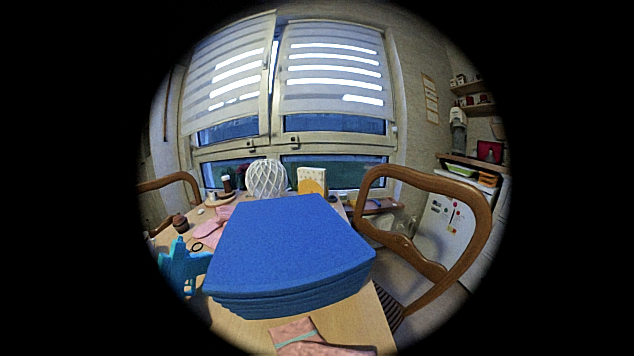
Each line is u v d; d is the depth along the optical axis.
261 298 0.068
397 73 0.611
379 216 0.804
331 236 0.145
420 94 0.611
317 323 0.088
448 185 0.203
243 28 0.328
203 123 0.512
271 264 0.096
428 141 0.724
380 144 0.817
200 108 0.473
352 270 0.096
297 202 0.239
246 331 0.053
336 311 0.108
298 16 0.389
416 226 0.964
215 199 0.405
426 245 0.714
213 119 0.518
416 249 0.256
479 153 0.410
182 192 0.654
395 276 0.659
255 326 0.065
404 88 0.603
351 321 0.089
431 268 0.188
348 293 0.122
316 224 0.170
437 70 0.515
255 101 0.526
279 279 0.080
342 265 0.100
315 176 0.485
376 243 0.841
